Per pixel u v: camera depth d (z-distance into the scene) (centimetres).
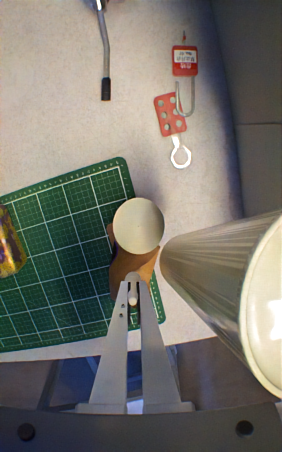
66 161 48.1
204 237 13.2
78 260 52.7
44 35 42.3
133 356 148.9
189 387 154.2
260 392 155.1
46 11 41.1
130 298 17.8
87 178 48.6
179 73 41.8
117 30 41.9
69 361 151.8
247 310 6.8
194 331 56.3
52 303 55.5
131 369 151.5
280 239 6.9
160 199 49.4
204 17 40.7
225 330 7.9
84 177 48.6
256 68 30.5
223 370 150.2
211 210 49.5
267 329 6.7
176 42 42.2
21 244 51.7
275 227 6.5
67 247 52.1
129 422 8.7
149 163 47.8
